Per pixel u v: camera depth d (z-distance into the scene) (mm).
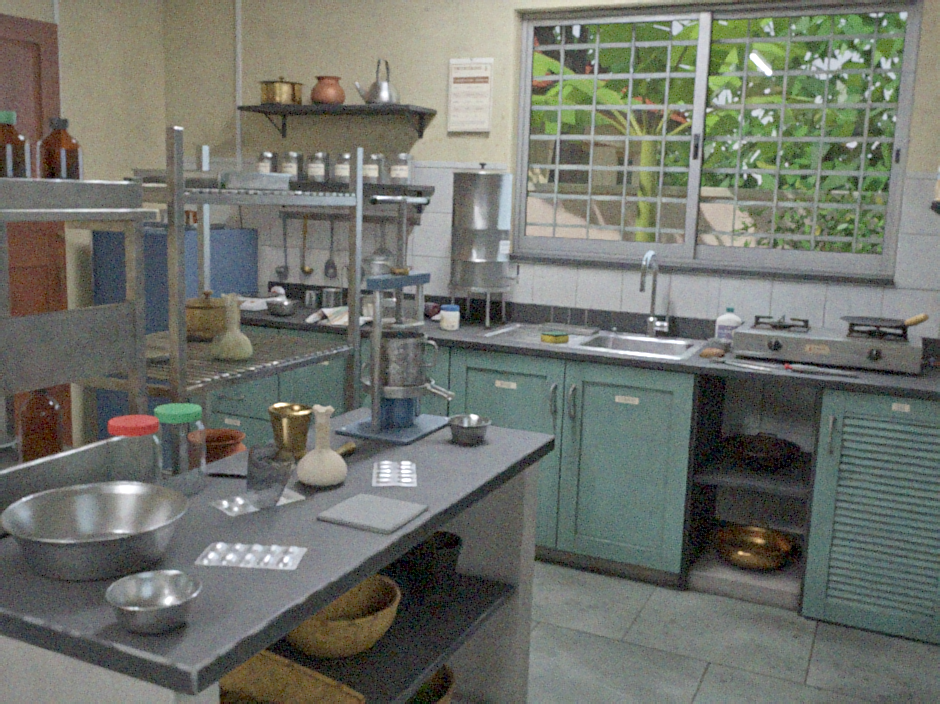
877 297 3517
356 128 4370
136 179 1762
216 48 4647
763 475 3352
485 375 3595
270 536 1585
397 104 3972
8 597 1320
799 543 3715
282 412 2090
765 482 3268
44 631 1250
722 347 3496
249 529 1614
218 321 2437
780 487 3217
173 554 1494
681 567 3376
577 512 3508
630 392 3358
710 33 3780
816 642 3032
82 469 1687
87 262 4472
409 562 2442
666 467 3339
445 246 4254
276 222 4630
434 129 4202
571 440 3471
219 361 2183
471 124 4097
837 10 3573
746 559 3379
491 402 3599
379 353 2200
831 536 3121
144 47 4665
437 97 4175
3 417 2131
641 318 3894
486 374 3592
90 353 1705
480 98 4065
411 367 2250
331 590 1418
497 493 2313
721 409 3763
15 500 1561
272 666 1801
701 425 3380
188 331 2431
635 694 2675
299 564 1472
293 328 3919
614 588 3397
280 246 4641
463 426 2196
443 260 4267
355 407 2537
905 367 3135
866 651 2983
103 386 1988
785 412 3715
